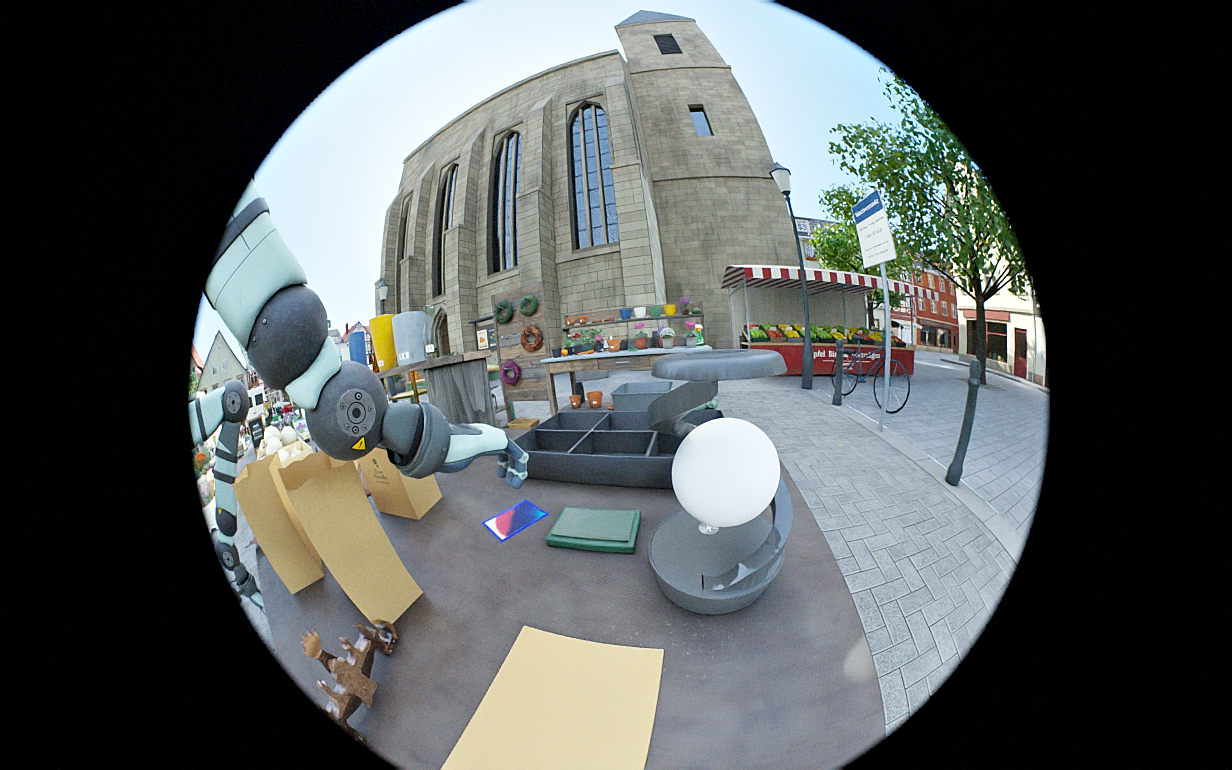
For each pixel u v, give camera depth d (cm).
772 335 500.6
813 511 117.6
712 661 12.4
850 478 135.5
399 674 7.8
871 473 131.9
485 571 23.0
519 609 18.6
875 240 145.0
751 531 22.0
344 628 9.0
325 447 9.4
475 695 8.9
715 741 5.6
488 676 11.0
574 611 18.7
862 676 5.4
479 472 47.6
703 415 58.3
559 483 42.8
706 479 16.3
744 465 15.6
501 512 34.6
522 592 20.7
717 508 16.0
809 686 7.2
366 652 6.9
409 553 23.6
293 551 10.7
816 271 363.2
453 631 14.6
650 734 7.0
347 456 10.9
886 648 27.3
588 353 265.2
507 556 25.8
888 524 83.4
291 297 5.7
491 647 13.9
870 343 428.5
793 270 377.1
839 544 87.9
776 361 13.2
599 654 14.1
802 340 482.0
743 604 16.1
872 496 109.8
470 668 11.3
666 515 32.2
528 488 41.4
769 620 14.7
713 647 13.7
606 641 15.5
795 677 8.6
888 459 139.6
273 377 5.6
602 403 313.2
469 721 6.3
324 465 16.7
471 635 14.7
